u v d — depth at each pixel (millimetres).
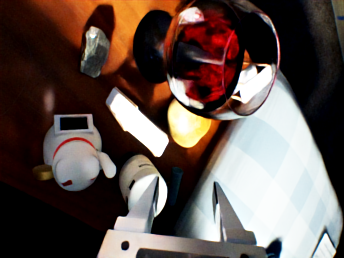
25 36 279
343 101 1861
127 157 361
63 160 255
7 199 502
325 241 538
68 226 612
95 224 396
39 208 571
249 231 172
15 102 291
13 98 289
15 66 282
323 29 1466
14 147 304
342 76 1749
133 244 152
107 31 326
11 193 530
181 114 368
